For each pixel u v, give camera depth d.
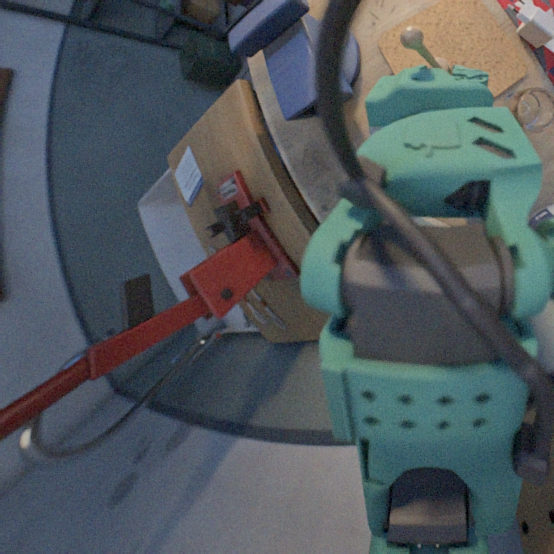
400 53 0.279
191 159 0.231
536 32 0.248
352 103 0.269
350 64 0.261
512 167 0.051
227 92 0.264
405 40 0.092
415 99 0.089
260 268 0.161
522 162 0.052
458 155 0.056
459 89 0.088
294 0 0.164
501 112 0.082
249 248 0.170
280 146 0.253
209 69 0.884
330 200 0.242
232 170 0.239
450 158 0.055
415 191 0.052
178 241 0.268
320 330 0.178
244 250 0.161
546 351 0.091
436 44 0.283
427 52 0.119
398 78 0.100
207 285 0.083
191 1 0.803
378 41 0.282
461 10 0.292
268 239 0.206
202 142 0.243
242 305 0.169
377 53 0.282
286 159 0.250
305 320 0.182
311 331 0.175
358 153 0.061
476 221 0.243
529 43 0.286
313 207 0.238
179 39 0.810
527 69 0.282
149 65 0.533
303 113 0.201
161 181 0.246
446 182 0.051
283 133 0.257
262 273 0.158
